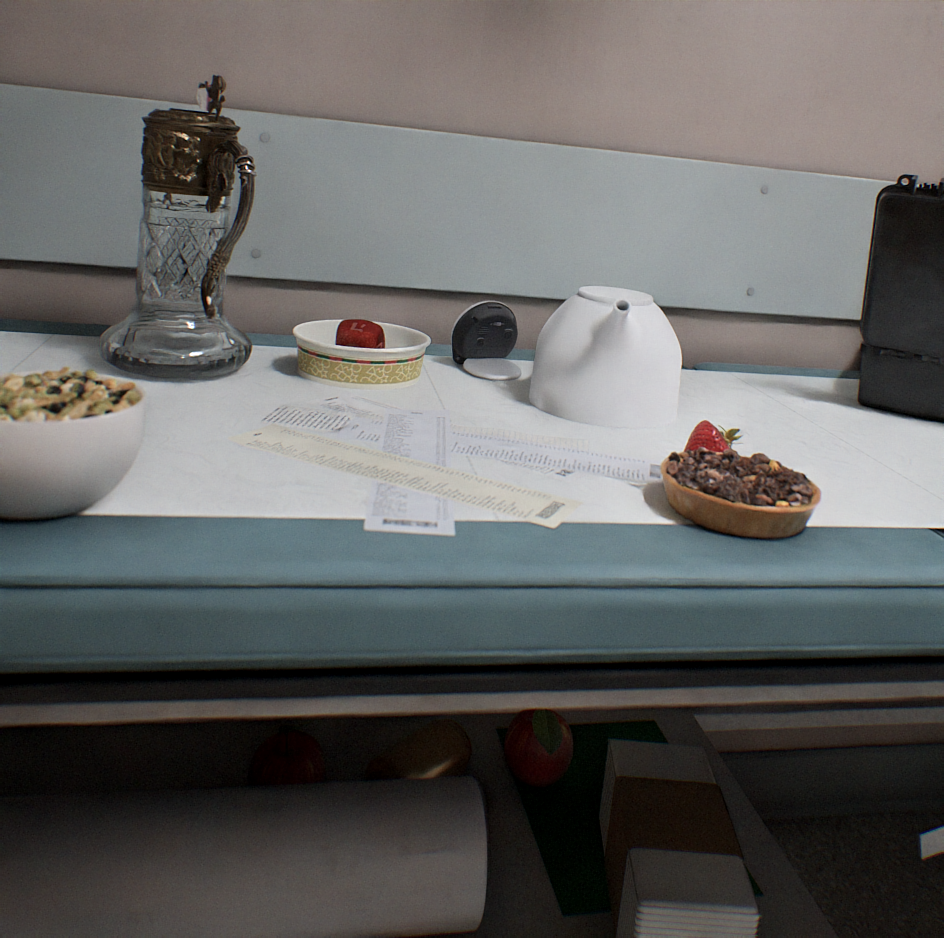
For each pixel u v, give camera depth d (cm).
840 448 93.9
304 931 82.2
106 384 65.5
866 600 64.4
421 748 105.1
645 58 126.8
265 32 116.0
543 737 108.5
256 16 115.5
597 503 72.1
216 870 80.7
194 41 114.4
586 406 92.5
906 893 133.9
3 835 79.2
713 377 119.1
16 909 76.6
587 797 109.9
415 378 100.5
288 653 56.1
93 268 115.6
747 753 145.1
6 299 113.9
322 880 82.2
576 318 94.6
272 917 81.1
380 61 119.4
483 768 113.1
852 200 135.0
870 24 133.1
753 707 134.5
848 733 149.3
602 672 61.4
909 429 104.2
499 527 65.7
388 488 70.4
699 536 68.0
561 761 109.4
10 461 55.9
